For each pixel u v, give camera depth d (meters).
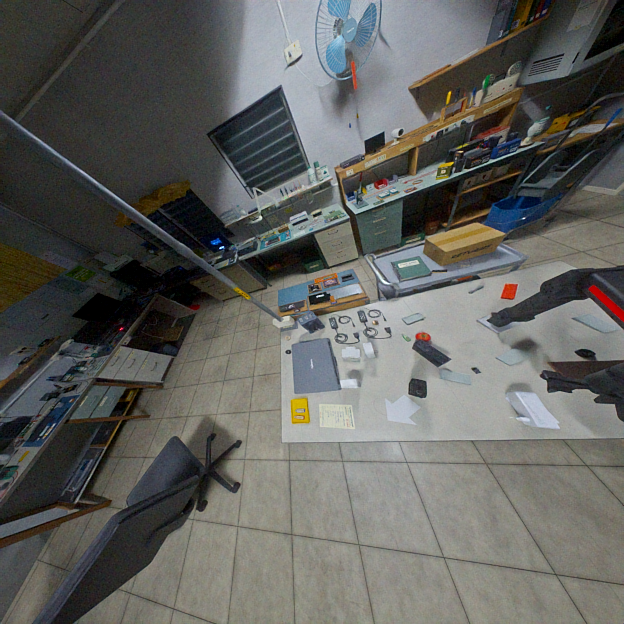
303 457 1.253
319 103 1.498
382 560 0.871
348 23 1.049
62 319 2.089
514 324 0.705
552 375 0.395
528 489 0.847
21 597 1.346
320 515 1.044
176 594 1.055
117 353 1.987
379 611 0.791
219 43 1.223
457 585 0.763
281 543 1.030
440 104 1.550
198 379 2.125
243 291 0.799
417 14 1.179
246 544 1.081
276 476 1.241
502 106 1.461
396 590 0.807
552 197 1.459
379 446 1.142
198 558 1.120
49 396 1.701
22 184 1.857
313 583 0.902
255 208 2.152
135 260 2.781
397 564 0.848
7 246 1.897
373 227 1.982
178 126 1.561
